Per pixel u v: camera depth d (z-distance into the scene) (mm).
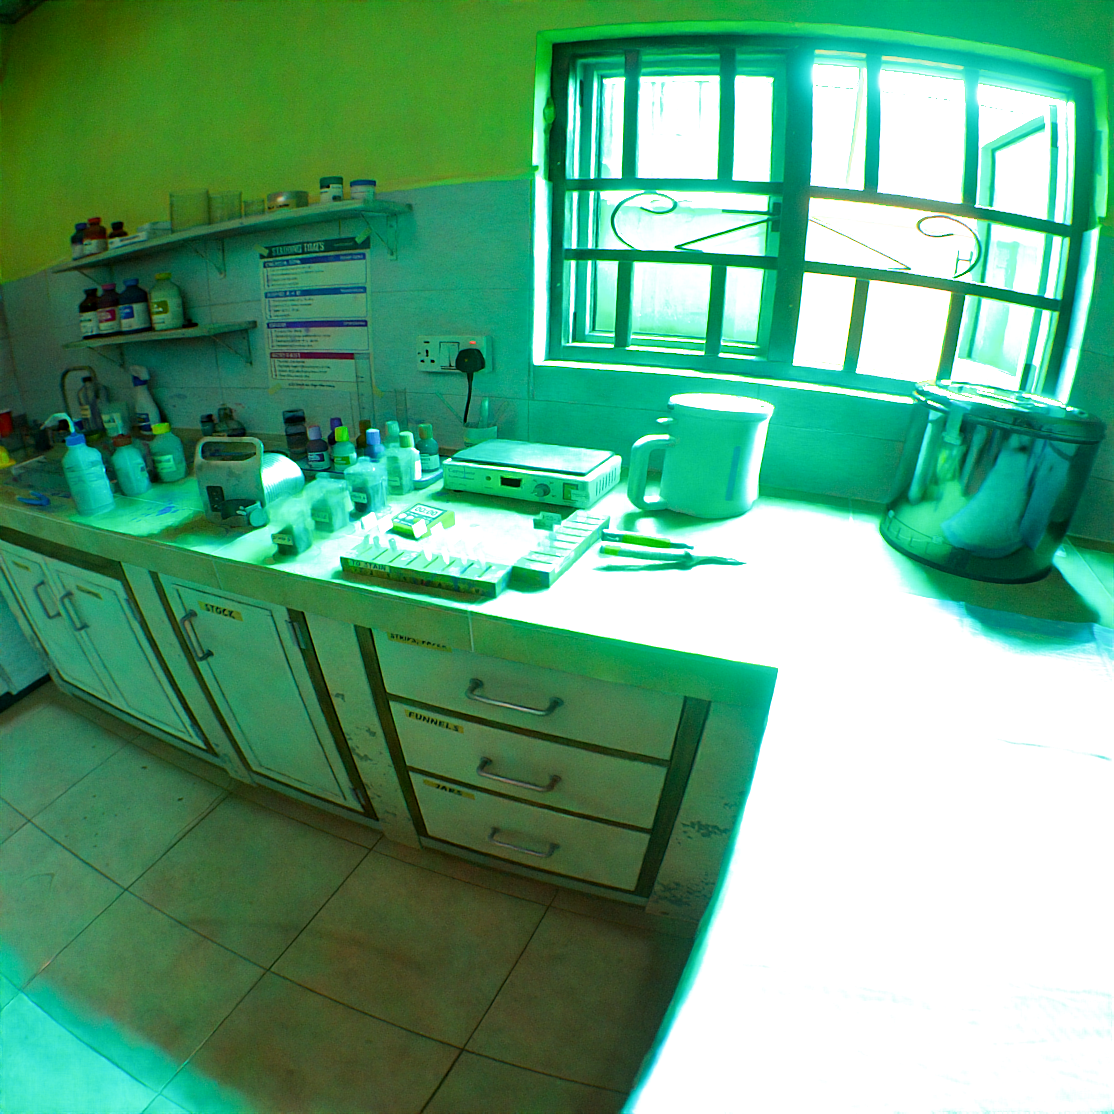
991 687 563
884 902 342
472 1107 672
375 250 1100
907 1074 214
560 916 1097
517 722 867
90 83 1002
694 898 1014
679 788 839
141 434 1493
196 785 1360
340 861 1197
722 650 640
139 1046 669
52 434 1312
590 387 1131
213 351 1367
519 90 846
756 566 818
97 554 957
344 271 1143
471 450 1053
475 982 937
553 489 971
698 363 1113
